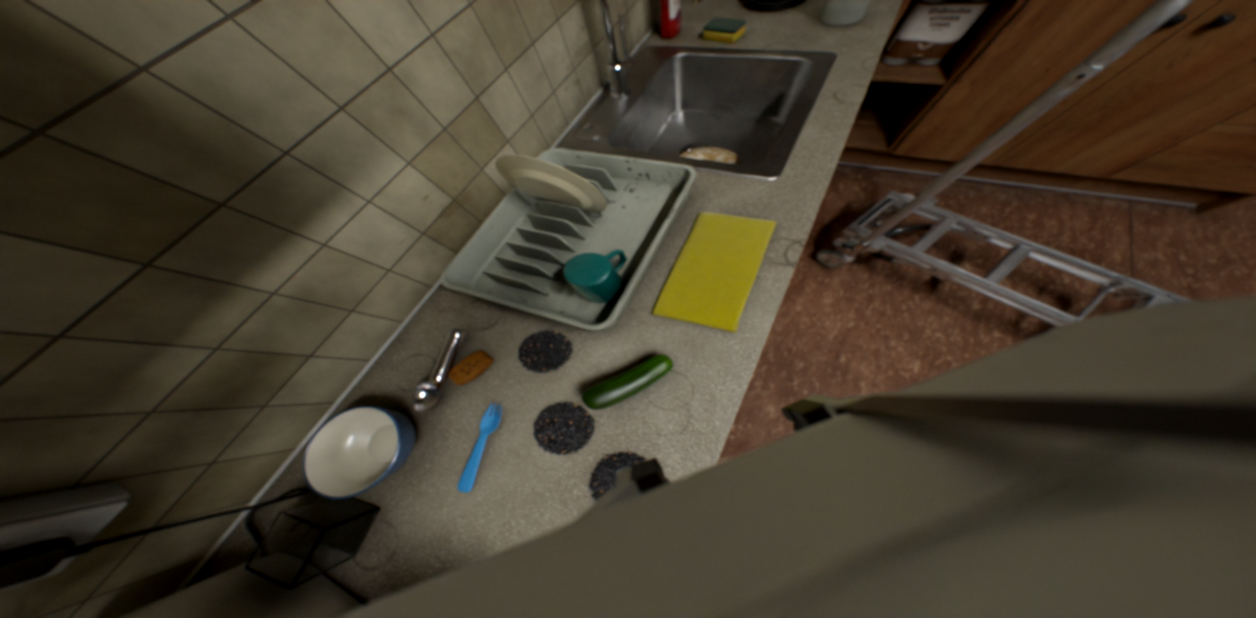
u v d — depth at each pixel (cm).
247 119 31.6
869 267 141.0
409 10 39.3
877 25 75.6
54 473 30.3
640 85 78.6
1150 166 118.7
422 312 58.5
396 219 48.7
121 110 25.6
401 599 5.6
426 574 40.5
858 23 77.0
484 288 57.4
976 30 111.2
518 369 50.8
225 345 37.3
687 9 91.6
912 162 154.5
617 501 8.4
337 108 37.2
